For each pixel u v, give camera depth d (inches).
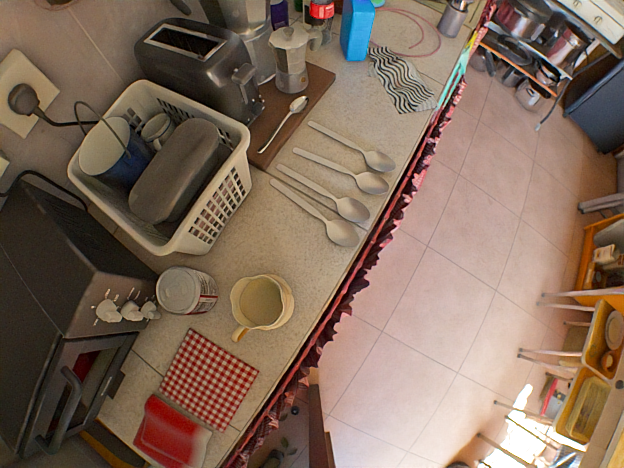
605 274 45.02
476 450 41.93
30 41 8.25
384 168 18.90
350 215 18.25
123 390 15.43
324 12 18.50
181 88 14.28
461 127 58.58
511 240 52.33
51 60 9.99
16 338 8.72
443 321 48.67
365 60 21.69
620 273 43.27
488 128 58.83
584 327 47.27
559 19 42.10
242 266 17.60
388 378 46.33
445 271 50.88
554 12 41.58
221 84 13.62
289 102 19.47
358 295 49.91
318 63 21.52
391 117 20.24
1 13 6.12
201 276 15.08
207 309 16.12
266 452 42.79
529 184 55.54
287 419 44.52
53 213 11.05
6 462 15.12
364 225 18.25
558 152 58.14
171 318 16.75
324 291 17.27
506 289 49.91
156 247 11.90
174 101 14.19
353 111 20.31
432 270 50.93
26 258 9.65
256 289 16.89
